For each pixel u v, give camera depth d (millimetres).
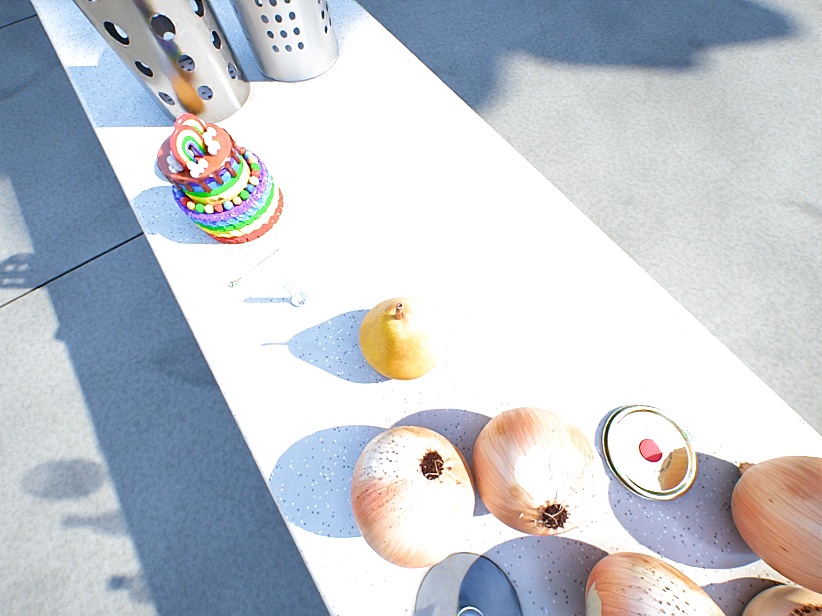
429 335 239
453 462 210
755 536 214
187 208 299
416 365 244
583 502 189
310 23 370
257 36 373
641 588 186
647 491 249
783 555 200
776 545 203
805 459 213
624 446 262
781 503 203
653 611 176
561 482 187
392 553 182
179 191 300
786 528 198
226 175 278
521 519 196
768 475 216
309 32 377
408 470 194
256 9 345
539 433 200
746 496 222
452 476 197
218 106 381
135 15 287
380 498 187
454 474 203
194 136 257
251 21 359
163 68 329
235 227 312
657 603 178
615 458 257
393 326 218
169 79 339
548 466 189
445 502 189
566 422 212
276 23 357
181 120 255
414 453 204
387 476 193
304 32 373
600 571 208
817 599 212
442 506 188
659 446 261
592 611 199
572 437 200
